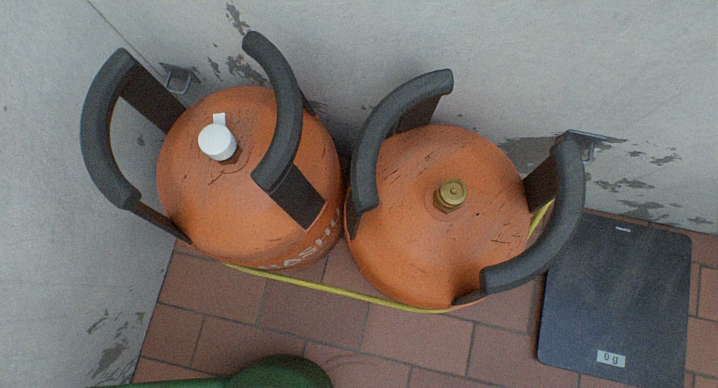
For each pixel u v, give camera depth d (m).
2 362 0.587
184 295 0.976
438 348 0.941
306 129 0.629
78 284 0.705
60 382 0.712
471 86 0.588
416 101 0.455
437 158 0.585
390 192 0.580
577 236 0.961
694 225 0.950
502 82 0.561
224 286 0.978
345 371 0.933
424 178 0.573
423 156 0.589
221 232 0.592
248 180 0.578
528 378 0.924
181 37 0.641
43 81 0.557
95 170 0.437
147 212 0.514
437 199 0.544
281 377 0.774
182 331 0.958
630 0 0.383
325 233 0.734
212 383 0.835
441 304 0.599
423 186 0.569
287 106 0.449
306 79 0.683
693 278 0.964
